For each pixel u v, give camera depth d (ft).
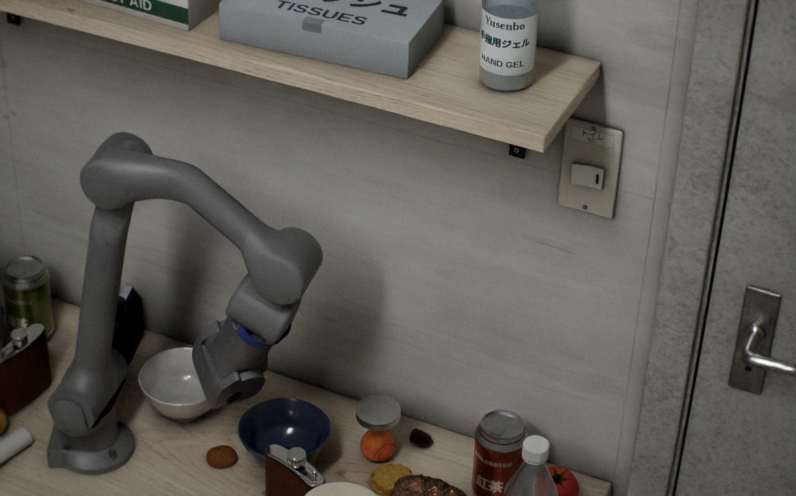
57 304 7.986
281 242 6.187
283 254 6.139
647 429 6.794
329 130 6.764
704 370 6.578
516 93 5.828
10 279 7.505
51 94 7.341
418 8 6.014
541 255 6.627
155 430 7.273
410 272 6.970
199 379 6.971
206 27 6.166
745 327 6.364
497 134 5.675
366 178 6.810
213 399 6.838
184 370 7.441
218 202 6.153
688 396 6.672
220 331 6.657
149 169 6.114
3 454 7.022
